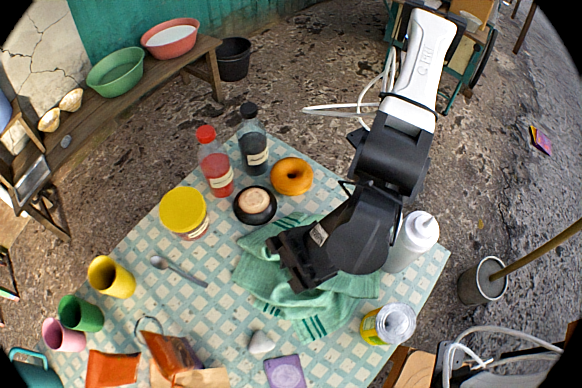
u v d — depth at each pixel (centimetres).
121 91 121.1
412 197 29.9
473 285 108.0
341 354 48.9
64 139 106.3
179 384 44.7
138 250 58.7
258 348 47.2
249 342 50.1
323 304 51.7
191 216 54.4
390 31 157.3
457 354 45.9
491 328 27.5
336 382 46.0
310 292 53.4
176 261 57.8
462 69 142.3
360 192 28.6
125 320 50.7
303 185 62.8
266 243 36.4
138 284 54.9
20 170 102.1
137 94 122.9
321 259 35.0
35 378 31.4
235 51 192.5
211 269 57.3
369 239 25.2
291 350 49.5
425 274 56.4
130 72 115.3
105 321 50.1
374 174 30.6
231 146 72.5
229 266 57.7
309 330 51.2
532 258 78.0
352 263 26.5
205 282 55.7
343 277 54.3
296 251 34.8
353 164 31.1
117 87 116.8
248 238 58.7
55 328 42.9
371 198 26.5
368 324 46.3
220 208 64.1
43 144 108.4
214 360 48.0
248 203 60.2
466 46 128.3
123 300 52.9
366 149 29.0
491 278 104.5
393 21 146.7
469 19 101.1
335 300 54.2
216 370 45.0
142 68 127.1
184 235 57.5
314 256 35.1
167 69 131.7
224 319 52.3
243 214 60.9
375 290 54.4
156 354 32.2
